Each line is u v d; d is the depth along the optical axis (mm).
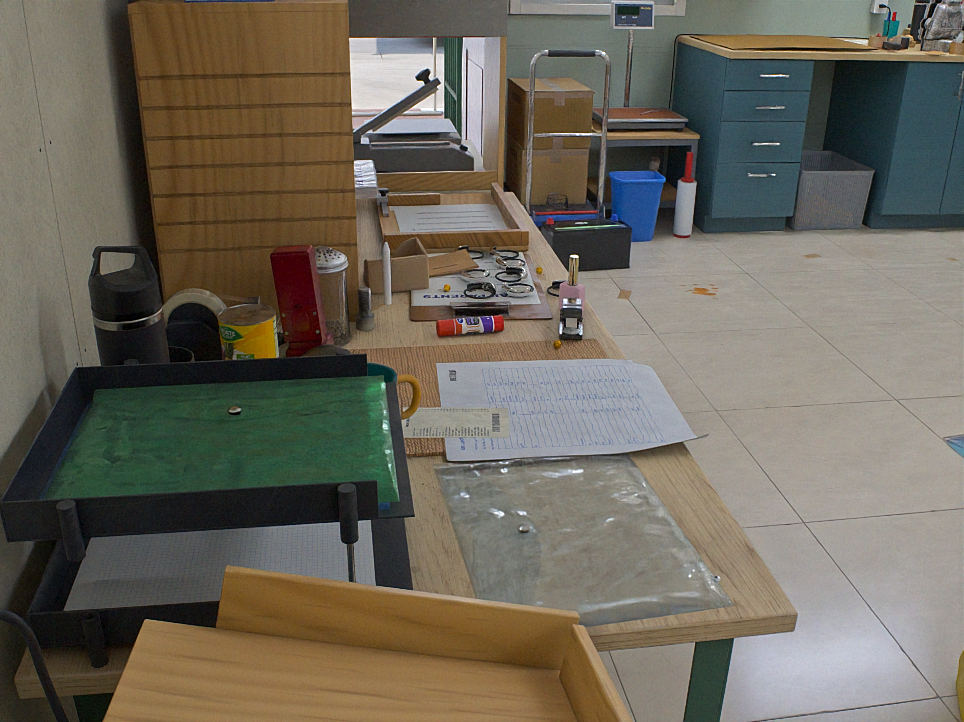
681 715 1725
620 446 1137
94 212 1187
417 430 1168
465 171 2251
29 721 859
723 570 926
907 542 2229
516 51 4645
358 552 915
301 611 675
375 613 684
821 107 4991
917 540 2236
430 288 1634
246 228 1410
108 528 750
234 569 665
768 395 2941
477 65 4253
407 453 1117
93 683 786
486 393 1264
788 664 1849
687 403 2884
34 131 961
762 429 2738
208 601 795
